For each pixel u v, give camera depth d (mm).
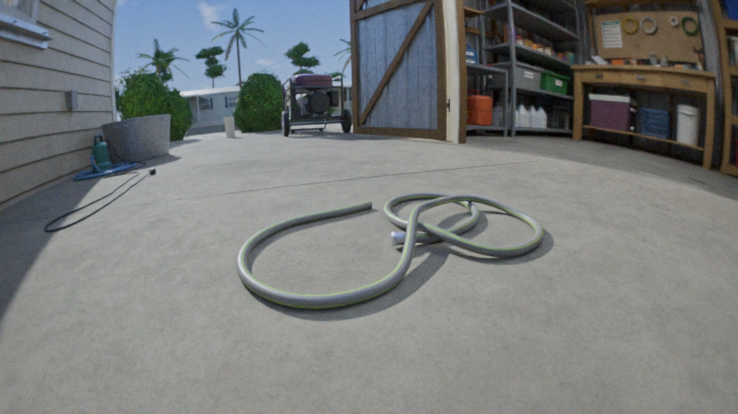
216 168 1135
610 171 926
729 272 158
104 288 280
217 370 193
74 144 1287
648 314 183
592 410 118
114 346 192
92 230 468
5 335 135
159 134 1745
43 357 141
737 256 173
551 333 208
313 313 273
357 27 2132
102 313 233
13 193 697
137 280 310
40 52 803
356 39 2160
